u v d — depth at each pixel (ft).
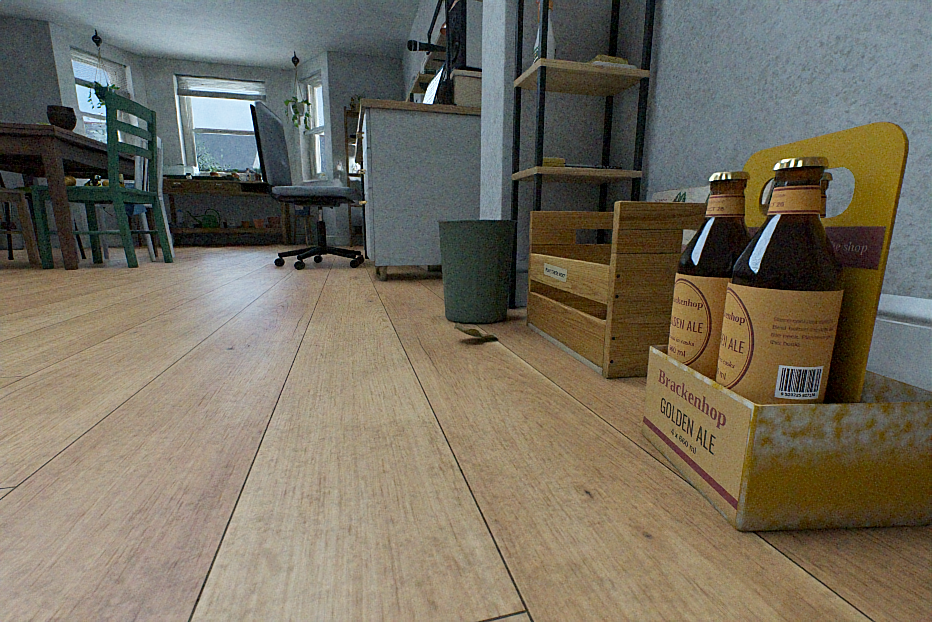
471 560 0.974
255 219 18.231
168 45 16.383
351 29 15.020
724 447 1.110
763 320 1.025
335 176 17.769
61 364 2.357
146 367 2.310
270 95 18.873
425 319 3.549
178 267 8.124
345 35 15.489
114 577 0.923
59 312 3.796
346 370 2.271
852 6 2.144
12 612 0.839
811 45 2.338
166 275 6.759
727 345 1.120
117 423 1.649
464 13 5.689
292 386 2.039
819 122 2.317
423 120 5.775
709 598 0.875
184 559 0.974
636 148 3.563
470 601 0.866
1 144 7.015
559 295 3.280
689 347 1.316
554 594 0.884
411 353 2.583
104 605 0.855
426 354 2.564
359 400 1.876
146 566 0.954
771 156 1.273
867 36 2.089
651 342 2.160
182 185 17.092
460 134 5.937
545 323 2.931
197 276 6.633
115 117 7.525
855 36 2.137
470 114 5.891
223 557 0.980
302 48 16.621
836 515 1.069
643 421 1.552
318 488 1.241
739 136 2.788
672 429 1.359
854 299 1.022
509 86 3.780
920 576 0.932
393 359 2.464
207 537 1.043
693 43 3.114
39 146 7.148
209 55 17.322
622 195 3.993
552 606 0.856
